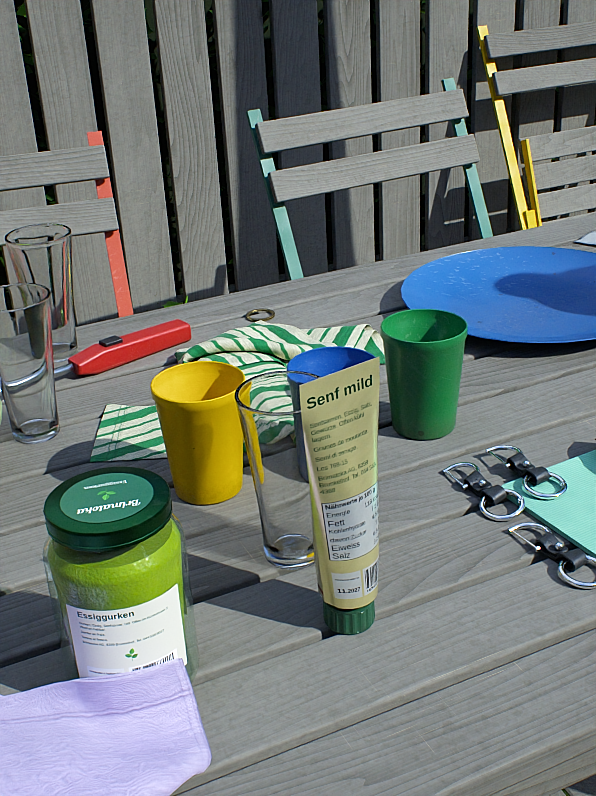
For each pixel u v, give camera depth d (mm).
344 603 662
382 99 2249
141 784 552
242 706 626
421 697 638
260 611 704
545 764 591
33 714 607
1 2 1869
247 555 762
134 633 593
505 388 979
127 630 591
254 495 834
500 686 630
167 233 2168
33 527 819
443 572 732
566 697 619
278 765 583
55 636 692
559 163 2321
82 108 1998
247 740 601
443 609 696
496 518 782
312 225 2298
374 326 1121
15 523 815
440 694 626
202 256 2222
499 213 2491
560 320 1103
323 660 658
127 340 1063
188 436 790
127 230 2130
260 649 670
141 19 1978
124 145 2059
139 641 597
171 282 2214
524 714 608
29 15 1896
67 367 1030
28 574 755
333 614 675
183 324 1100
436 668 646
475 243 1342
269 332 1087
